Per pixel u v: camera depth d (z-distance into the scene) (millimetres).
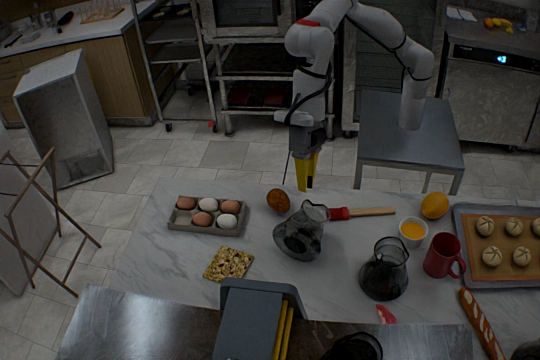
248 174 2553
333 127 2859
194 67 3285
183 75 3360
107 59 2589
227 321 645
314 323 732
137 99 2815
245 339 617
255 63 2622
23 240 1962
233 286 699
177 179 1253
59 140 2340
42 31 2795
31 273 1889
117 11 2749
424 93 1272
